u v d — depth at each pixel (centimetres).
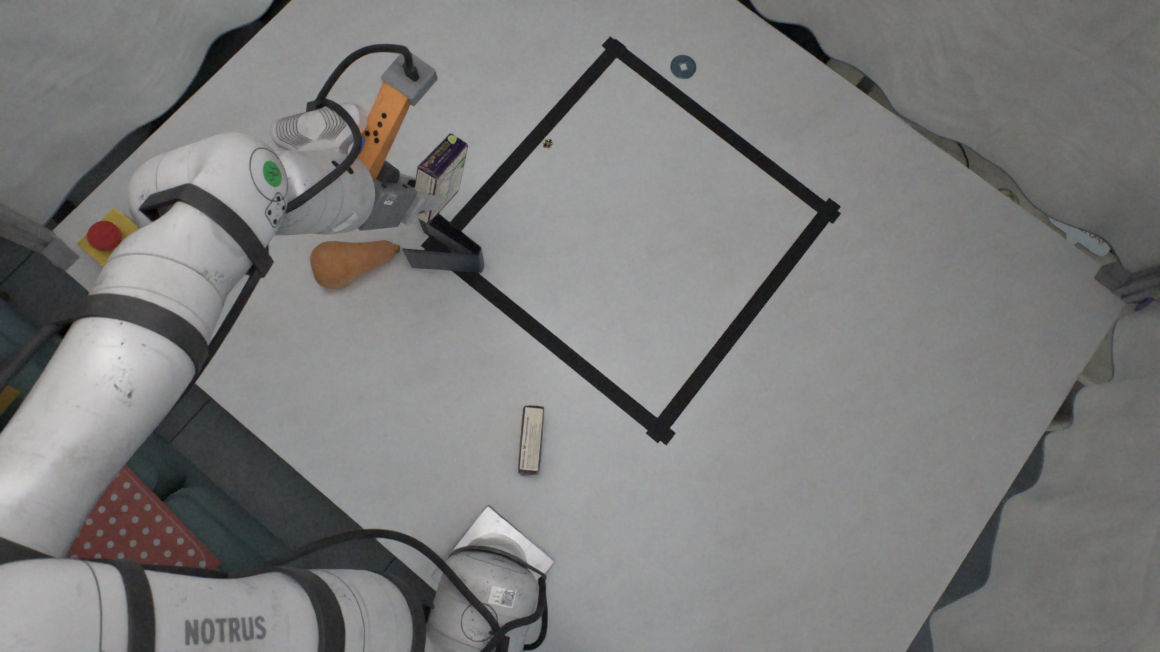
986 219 110.9
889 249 109.1
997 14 89.6
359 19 112.7
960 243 109.9
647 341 104.3
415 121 109.6
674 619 96.6
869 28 106.3
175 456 156.5
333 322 102.7
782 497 100.7
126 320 39.4
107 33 90.7
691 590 97.5
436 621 64.3
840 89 114.3
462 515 98.0
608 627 96.0
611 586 97.1
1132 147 92.8
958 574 178.8
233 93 109.1
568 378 102.6
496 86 111.5
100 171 189.4
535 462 93.0
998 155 110.5
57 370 38.0
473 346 102.9
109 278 41.4
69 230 103.5
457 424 100.5
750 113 112.7
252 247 47.9
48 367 38.4
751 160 111.0
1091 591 82.0
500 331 103.6
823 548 99.5
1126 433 90.3
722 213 109.0
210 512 132.8
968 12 93.0
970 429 104.0
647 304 105.5
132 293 40.6
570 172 109.2
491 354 102.8
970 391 105.1
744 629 96.8
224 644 36.1
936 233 110.0
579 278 105.8
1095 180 100.3
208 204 45.2
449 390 101.5
